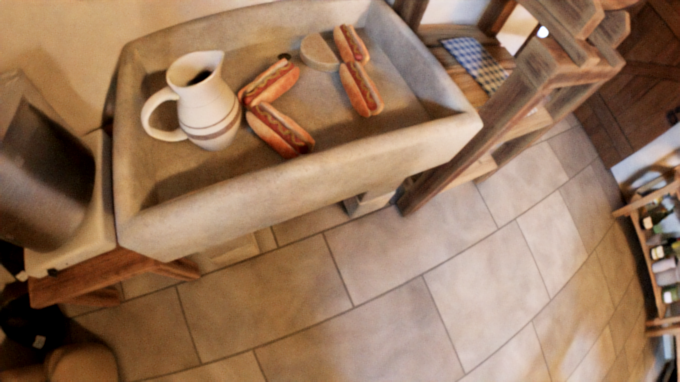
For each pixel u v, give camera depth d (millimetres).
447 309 949
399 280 969
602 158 1478
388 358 855
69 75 429
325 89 586
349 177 457
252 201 381
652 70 852
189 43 525
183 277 771
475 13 840
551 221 1184
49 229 340
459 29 801
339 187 483
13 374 303
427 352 878
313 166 396
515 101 445
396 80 633
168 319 791
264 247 945
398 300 940
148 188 407
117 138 366
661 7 574
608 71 434
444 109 545
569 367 891
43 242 341
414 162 531
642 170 1213
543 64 342
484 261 1045
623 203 1389
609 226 1267
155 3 426
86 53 418
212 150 478
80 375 467
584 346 939
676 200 946
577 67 342
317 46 601
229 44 584
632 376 871
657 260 1064
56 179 332
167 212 338
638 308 1071
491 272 1030
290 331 850
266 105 493
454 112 520
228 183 367
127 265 488
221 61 357
